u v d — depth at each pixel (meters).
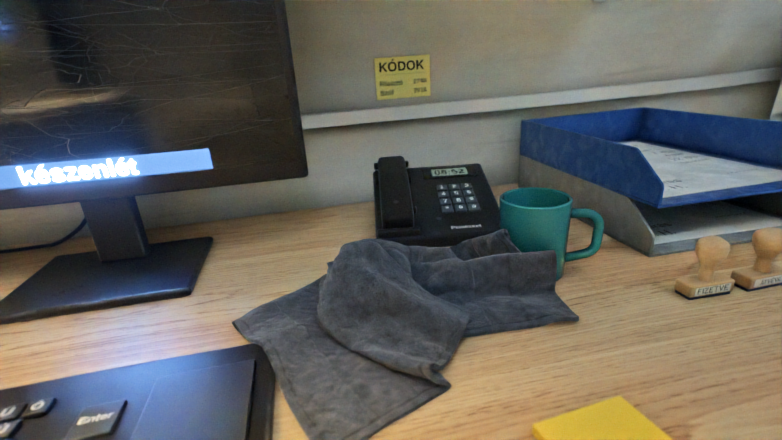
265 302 0.517
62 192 0.551
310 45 0.742
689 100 0.922
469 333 0.427
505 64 0.818
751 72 0.907
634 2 0.826
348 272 0.434
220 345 0.443
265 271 0.594
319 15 0.728
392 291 0.420
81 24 0.495
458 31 0.781
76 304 0.521
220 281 0.575
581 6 0.809
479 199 0.684
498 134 0.865
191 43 0.521
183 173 0.571
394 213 0.615
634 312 0.450
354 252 0.450
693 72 0.901
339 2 0.728
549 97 0.841
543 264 0.471
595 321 0.439
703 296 0.466
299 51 0.742
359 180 0.842
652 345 0.401
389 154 0.835
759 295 0.467
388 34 0.760
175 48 0.519
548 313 0.441
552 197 0.533
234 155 0.575
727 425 0.318
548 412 0.336
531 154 0.804
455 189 0.706
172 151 0.558
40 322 0.511
